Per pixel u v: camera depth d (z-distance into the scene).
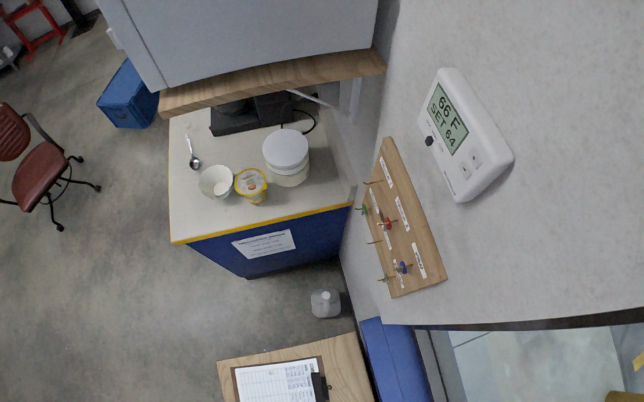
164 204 1.879
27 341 1.449
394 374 0.823
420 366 0.830
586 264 0.159
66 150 2.100
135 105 1.918
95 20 3.013
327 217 1.002
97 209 1.867
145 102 2.051
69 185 1.954
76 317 1.551
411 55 0.341
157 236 1.788
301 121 1.020
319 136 0.993
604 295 0.143
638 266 0.116
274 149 0.810
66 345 1.469
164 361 1.479
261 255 1.244
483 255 0.296
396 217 0.516
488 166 0.223
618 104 0.112
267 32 0.350
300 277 1.691
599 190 0.140
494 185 0.255
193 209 0.889
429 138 0.303
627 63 0.098
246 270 1.447
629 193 0.118
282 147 0.812
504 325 0.387
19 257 1.701
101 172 1.994
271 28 0.345
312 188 0.915
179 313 1.597
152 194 1.910
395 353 0.850
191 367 1.473
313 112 1.036
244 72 0.415
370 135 0.598
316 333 1.565
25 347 1.429
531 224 0.213
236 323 1.583
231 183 0.839
